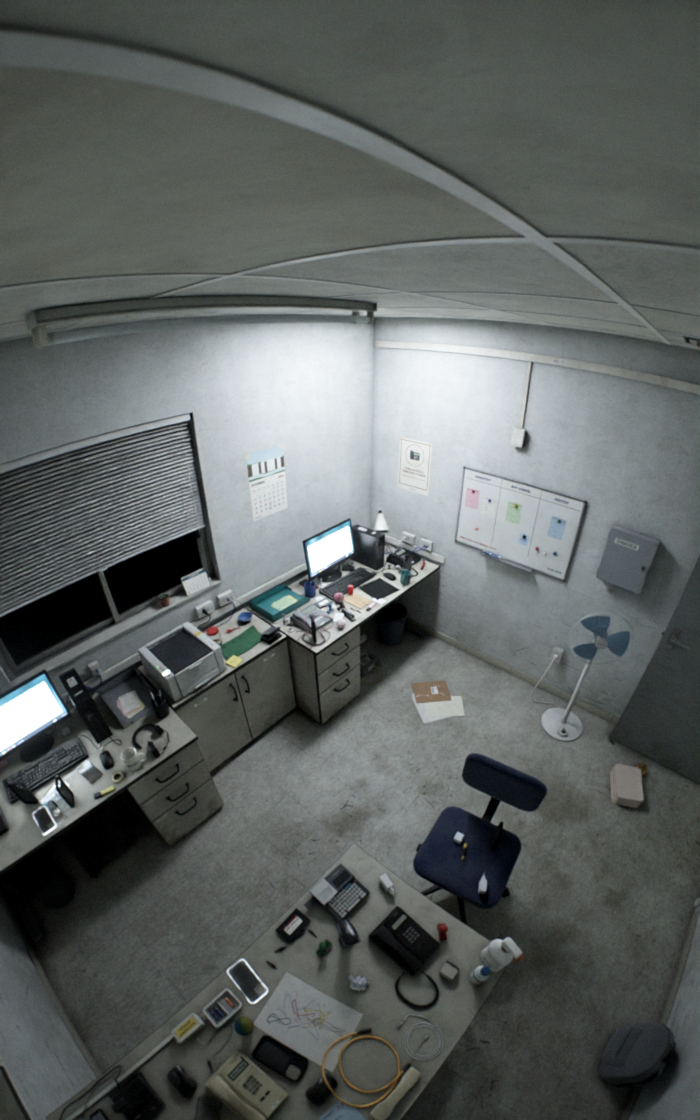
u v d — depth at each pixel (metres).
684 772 2.534
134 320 1.607
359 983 1.138
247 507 2.673
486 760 1.786
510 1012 1.502
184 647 2.325
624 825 2.301
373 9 0.081
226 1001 1.062
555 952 1.725
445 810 2.011
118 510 2.026
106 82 0.103
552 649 3.122
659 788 2.497
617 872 2.053
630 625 2.381
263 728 2.864
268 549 2.958
